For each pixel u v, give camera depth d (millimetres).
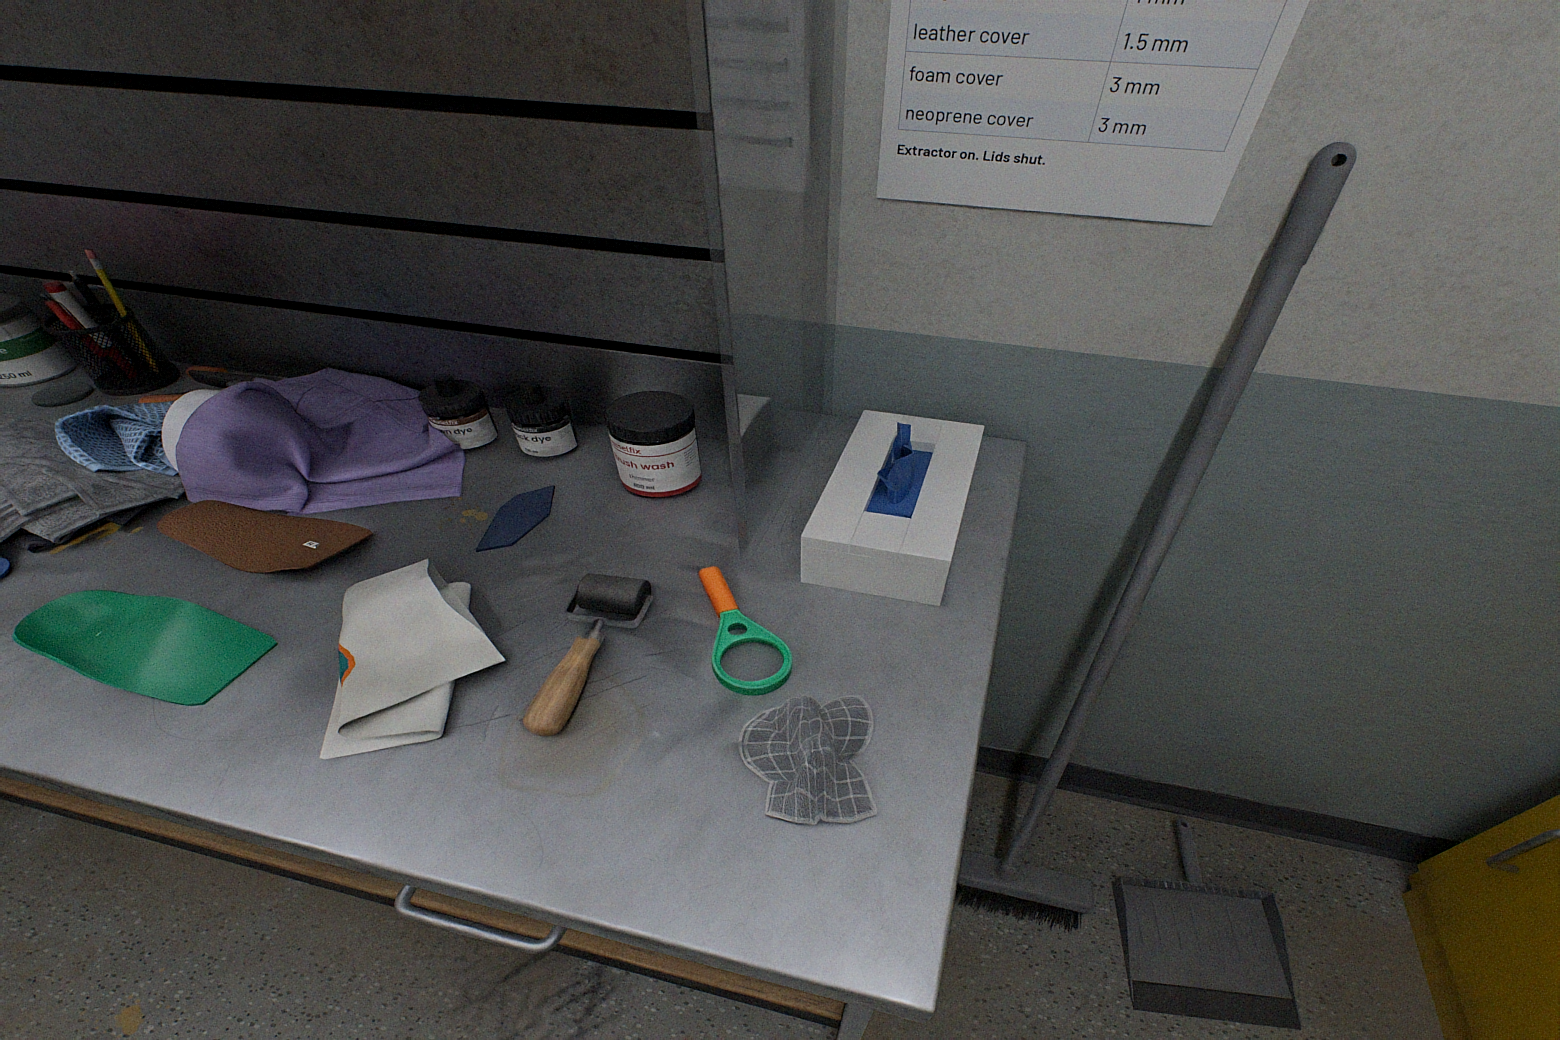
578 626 618
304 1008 1144
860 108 629
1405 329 662
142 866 1308
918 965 423
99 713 545
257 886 1284
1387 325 663
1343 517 829
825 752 484
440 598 591
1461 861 1159
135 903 1260
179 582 651
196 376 904
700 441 834
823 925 439
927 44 581
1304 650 1007
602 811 492
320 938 1222
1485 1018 1046
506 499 748
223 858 1298
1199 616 1005
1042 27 556
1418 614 911
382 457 788
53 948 1204
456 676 555
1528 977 995
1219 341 710
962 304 743
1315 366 706
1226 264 656
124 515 705
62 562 668
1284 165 589
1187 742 1244
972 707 561
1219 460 811
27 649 591
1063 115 596
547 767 517
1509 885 1061
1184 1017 1152
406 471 779
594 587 608
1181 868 1332
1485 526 795
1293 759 1209
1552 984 959
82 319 853
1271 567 909
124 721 540
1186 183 612
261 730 536
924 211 682
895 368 819
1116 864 1336
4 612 621
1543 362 656
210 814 487
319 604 633
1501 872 1080
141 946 1208
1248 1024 1146
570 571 669
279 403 740
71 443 700
